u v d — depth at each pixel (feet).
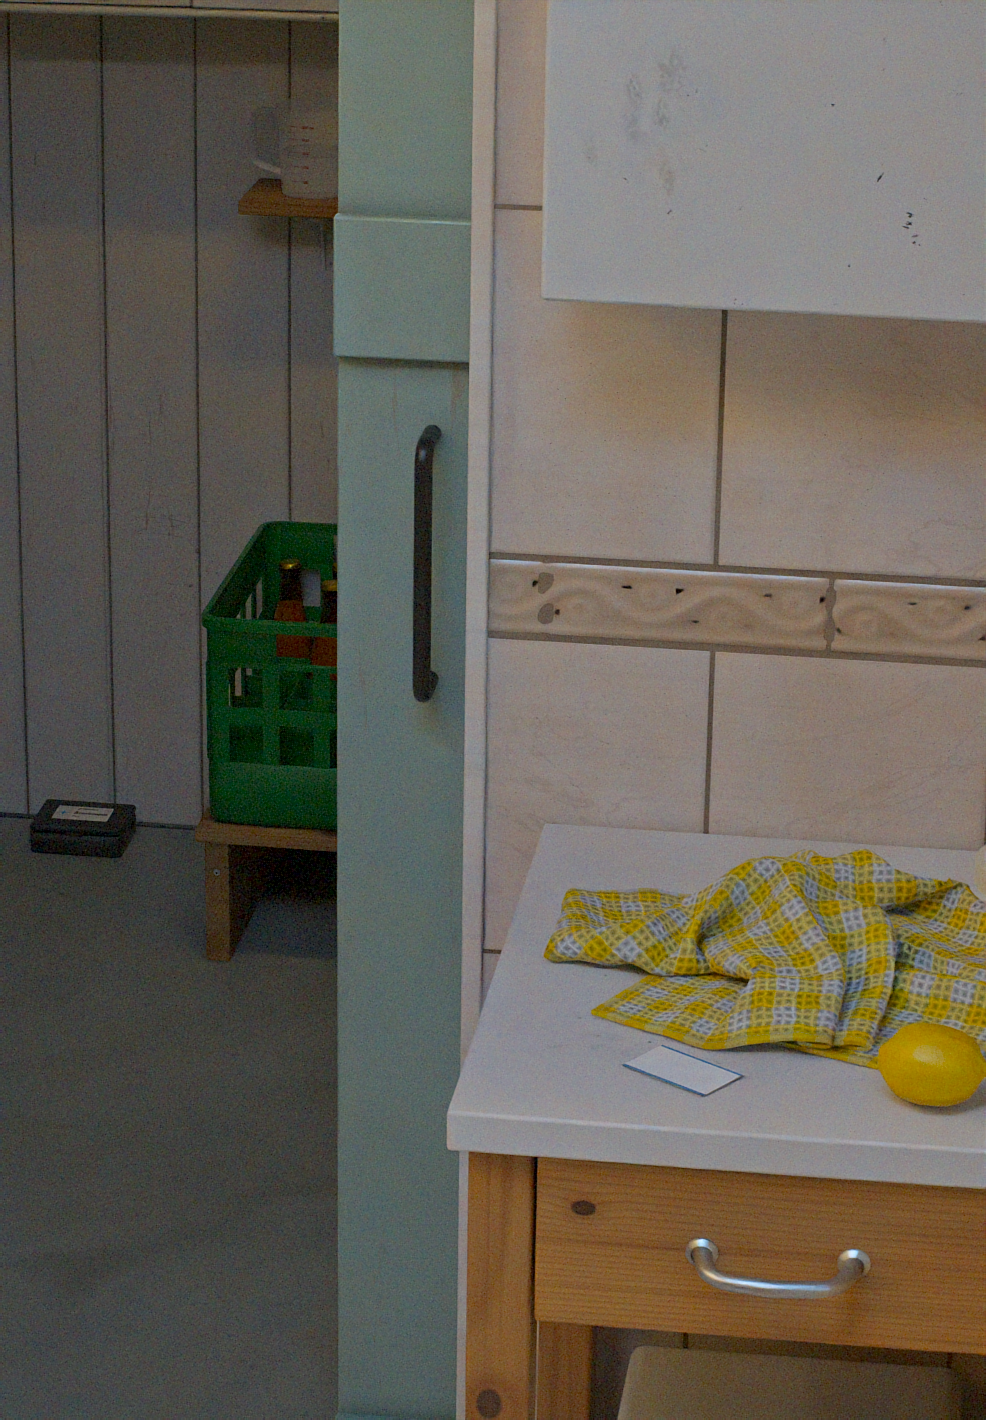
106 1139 13.694
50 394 15.908
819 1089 7.760
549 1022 8.050
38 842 16.212
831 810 9.022
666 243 8.158
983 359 8.588
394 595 9.521
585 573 8.902
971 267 8.082
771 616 8.875
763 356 8.659
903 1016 8.069
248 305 15.650
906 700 8.899
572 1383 9.422
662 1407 9.080
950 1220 7.613
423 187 9.144
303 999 14.870
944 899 8.512
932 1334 7.710
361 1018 9.944
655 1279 7.754
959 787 8.956
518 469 8.836
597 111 8.078
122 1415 11.874
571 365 8.731
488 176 8.575
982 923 8.397
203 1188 13.349
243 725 15.125
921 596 8.812
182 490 15.974
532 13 8.457
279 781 14.907
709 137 8.064
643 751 9.036
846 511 8.760
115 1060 14.319
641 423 8.756
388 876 9.791
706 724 8.993
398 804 9.717
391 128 9.104
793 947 8.149
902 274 8.109
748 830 9.069
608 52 8.030
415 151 9.116
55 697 16.388
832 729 8.950
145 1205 13.219
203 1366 12.175
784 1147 7.564
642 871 8.840
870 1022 7.953
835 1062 7.881
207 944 15.182
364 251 9.173
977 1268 7.643
